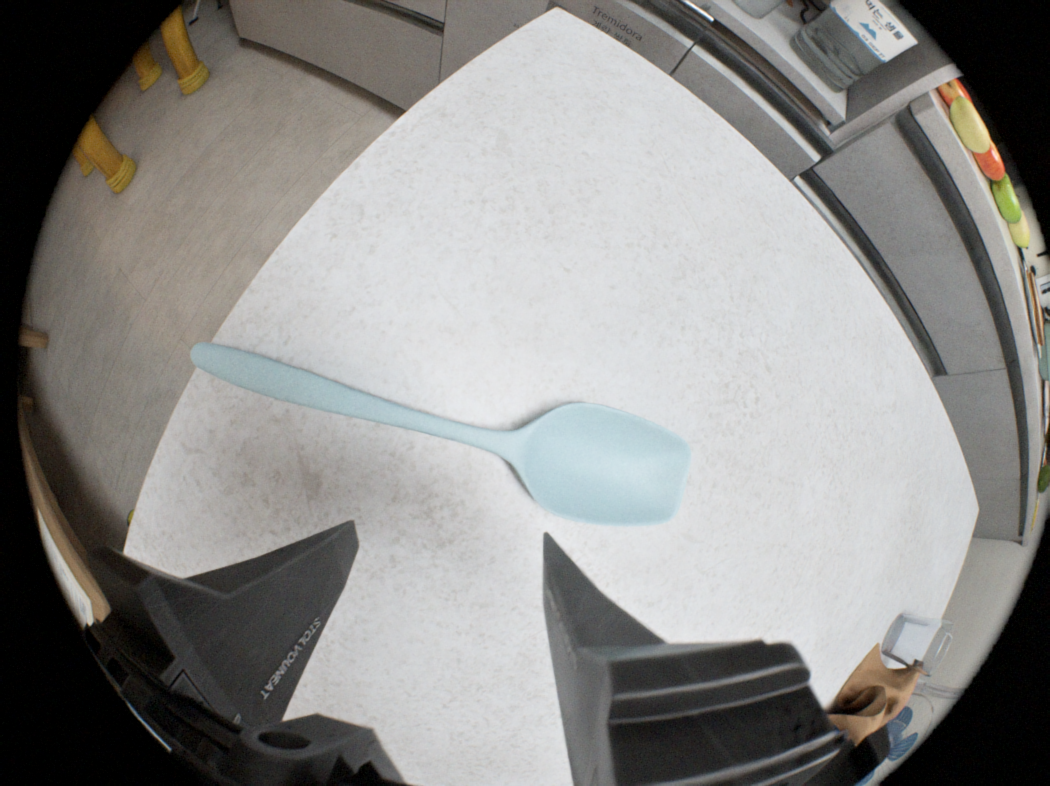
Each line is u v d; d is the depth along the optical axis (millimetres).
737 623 251
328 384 186
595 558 228
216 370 174
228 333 187
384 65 688
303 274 200
